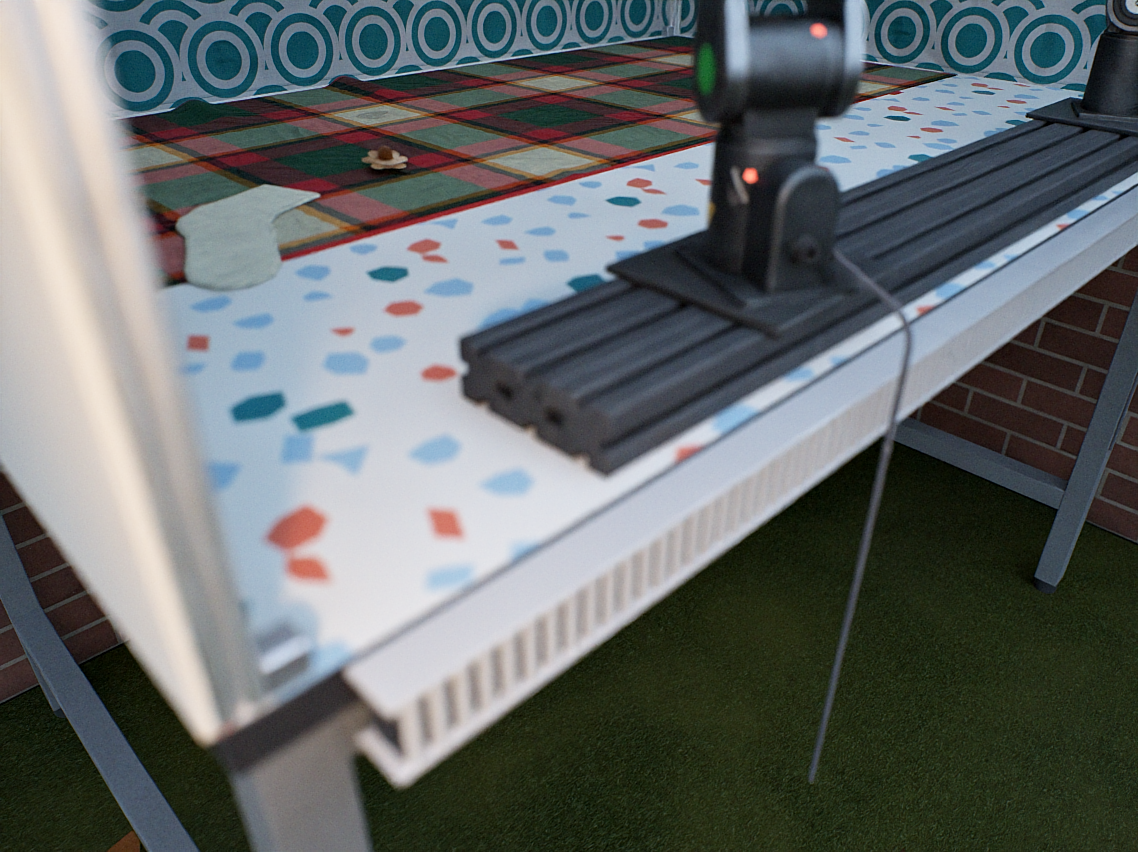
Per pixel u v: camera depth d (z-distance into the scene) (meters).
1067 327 1.727
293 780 0.362
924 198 0.736
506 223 0.790
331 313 0.621
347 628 0.357
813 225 0.510
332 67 1.353
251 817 0.391
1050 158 0.844
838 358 0.565
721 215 0.541
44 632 1.249
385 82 1.367
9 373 0.322
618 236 0.762
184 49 1.192
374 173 0.925
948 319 0.625
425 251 0.728
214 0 1.195
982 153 0.857
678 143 1.039
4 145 0.203
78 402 0.248
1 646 1.379
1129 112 0.964
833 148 1.029
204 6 1.189
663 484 0.450
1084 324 1.701
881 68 1.504
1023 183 0.777
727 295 0.533
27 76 0.197
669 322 0.515
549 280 0.675
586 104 1.228
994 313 0.649
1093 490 1.529
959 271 0.681
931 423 2.026
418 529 0.412
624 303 0.538
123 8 1.121
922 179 0.776
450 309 0.628
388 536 0.408
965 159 0.837
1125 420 1.710
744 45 0.476
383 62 1.410
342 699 0.350
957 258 0.675
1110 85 0.957
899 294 0.617
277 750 0.335
